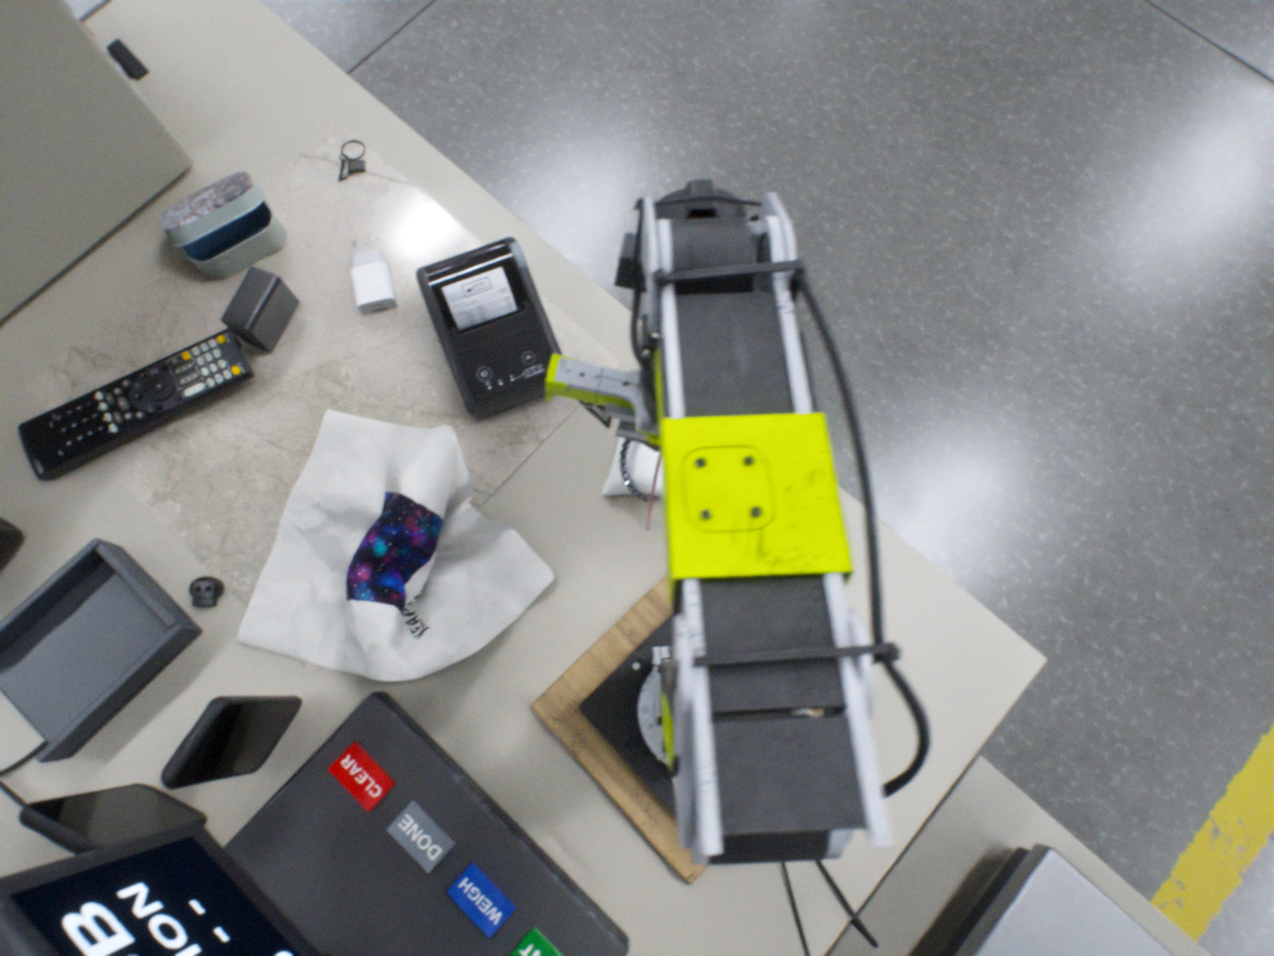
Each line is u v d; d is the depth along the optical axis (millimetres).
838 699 290
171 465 793
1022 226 1838
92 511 782
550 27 1962
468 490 785
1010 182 1866
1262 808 1536
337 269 847
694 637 300
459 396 813
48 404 807
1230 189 1865
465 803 682
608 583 769
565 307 840
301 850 672
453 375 769
